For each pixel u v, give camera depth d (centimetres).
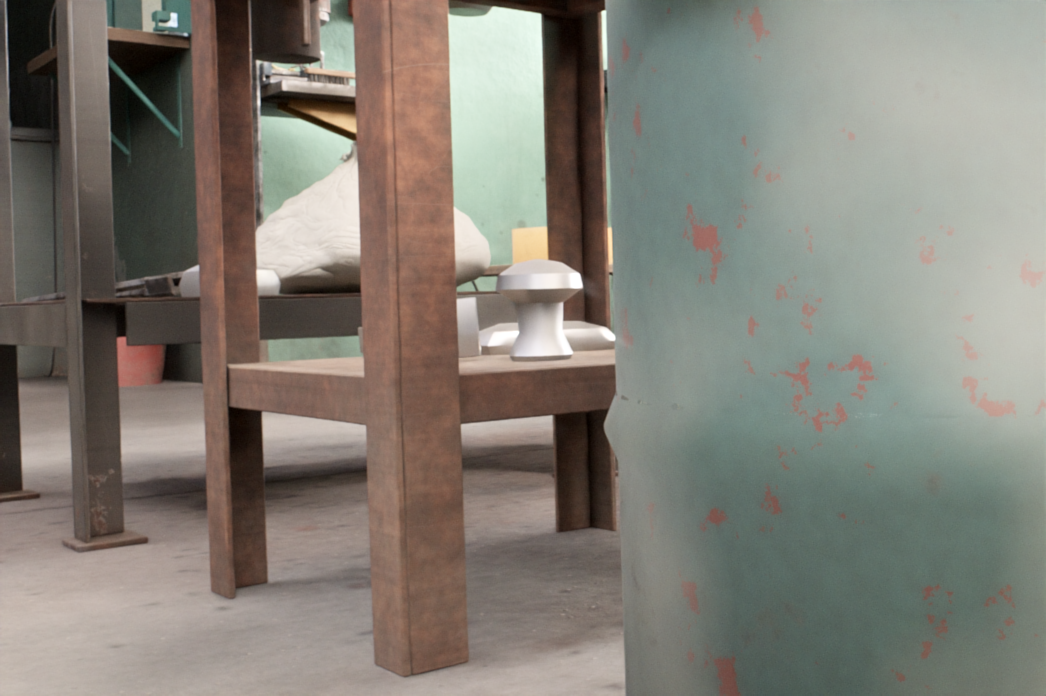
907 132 42.3
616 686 68.9
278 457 176.8
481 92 389.8
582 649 76.3
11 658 76.8
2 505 138.3
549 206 114.2
